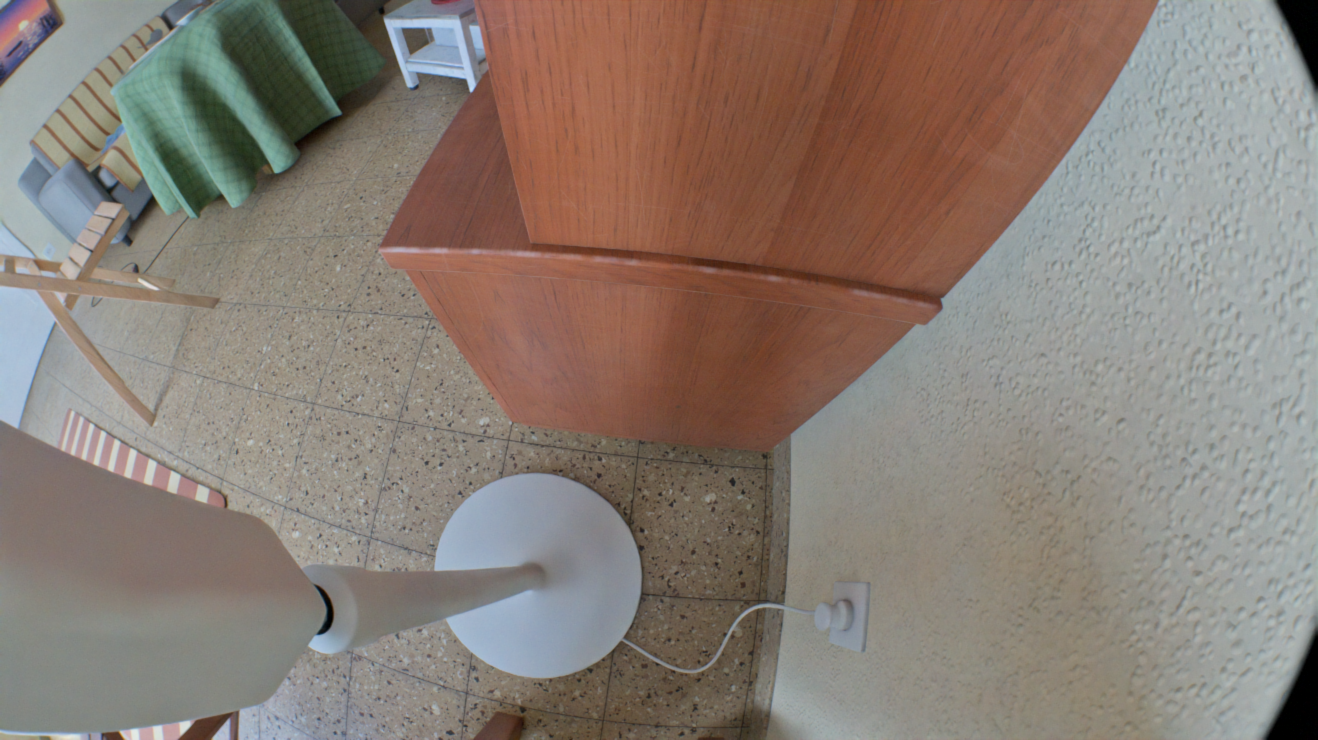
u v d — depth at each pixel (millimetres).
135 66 576
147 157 918
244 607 83
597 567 681
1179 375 82
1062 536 154
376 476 779
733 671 614
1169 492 79
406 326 930
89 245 541
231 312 977
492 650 622
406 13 1088
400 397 854
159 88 652
